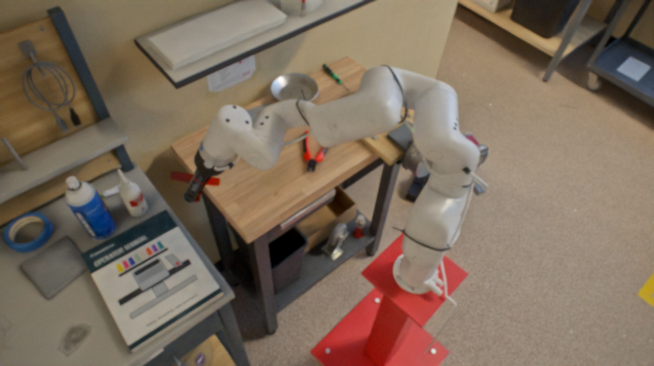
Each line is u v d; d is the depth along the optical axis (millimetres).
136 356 934
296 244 1712
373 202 2311
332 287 2014
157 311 976
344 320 1911
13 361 914
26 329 955
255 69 1372
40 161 984
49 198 1119
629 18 3049
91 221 1029
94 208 1010
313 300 1972
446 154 795
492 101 2835
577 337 1925
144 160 1307
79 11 925
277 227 1308
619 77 2808
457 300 2005
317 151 1308
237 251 1877
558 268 2128
